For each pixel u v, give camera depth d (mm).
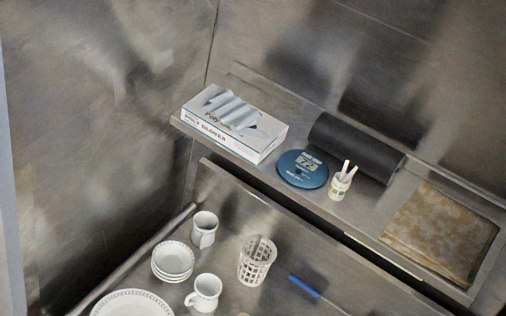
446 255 1384
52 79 1324
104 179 1740
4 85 1208
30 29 1192
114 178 1785
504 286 1590
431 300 1735
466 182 1514
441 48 1390
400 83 1498
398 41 1448
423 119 1505
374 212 1479
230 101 1627
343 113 1649
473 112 1415
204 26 1743
